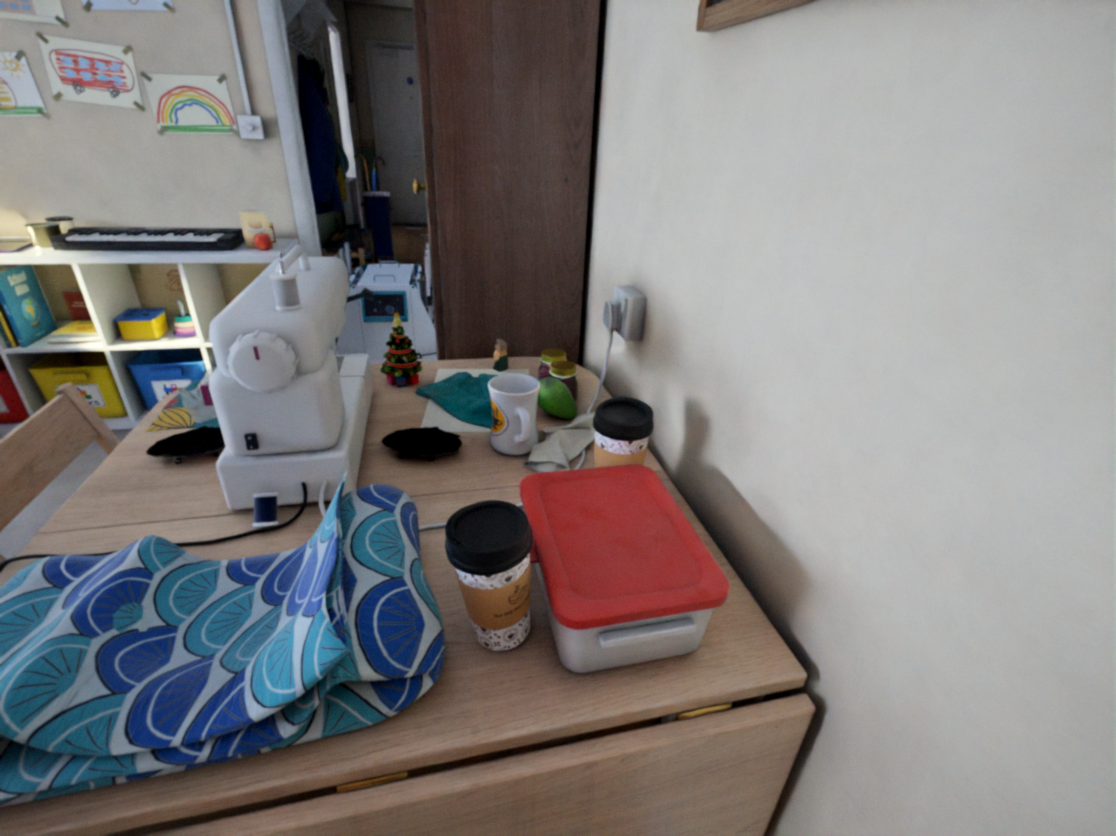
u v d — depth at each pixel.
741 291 0.694
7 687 0.433
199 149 2.306
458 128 1.126
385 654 0.502
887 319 0.475
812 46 0.541
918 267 0.441
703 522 0.841
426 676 0.532
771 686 0.580
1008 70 0.364
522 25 1.070
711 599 0.544
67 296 2.363
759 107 0.631
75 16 2.032
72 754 0.425
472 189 1.186
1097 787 0.342
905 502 0.470
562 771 0.517
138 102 2.187
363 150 6.813
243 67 2.215
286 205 2.476
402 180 7.070
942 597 0.441
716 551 0.754
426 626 0.547
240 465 0.740
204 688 0.481
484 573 0.515
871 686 0.523
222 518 0.766
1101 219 0.320
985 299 0.390
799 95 0.564
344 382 0.975
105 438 1.110
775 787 0.640
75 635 0.499
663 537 0.627
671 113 0.850
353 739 0.503
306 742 0.498
